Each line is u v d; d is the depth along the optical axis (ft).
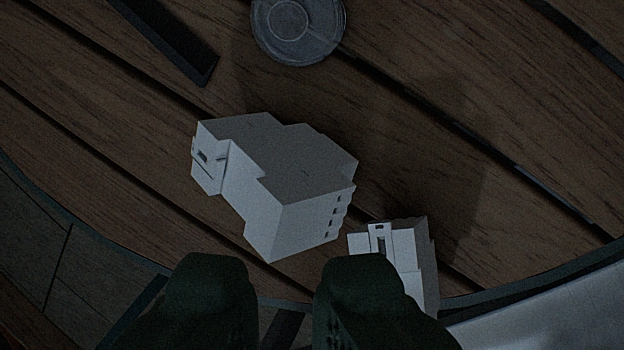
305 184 0.753
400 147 0.907
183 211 1.171
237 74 0.928
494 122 0.830
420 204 0.953
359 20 0.811
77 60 1.019
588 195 0.837
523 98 0.792
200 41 0.907
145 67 0.978
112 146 1.112
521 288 0.988
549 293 0.988
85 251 5.196
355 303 0.306
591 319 0.988
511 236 0.928
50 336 2.171
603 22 0.684
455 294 1.036
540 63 0.754
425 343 0.279
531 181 0.899
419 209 0.960
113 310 5.600
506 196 0.891
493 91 0.803
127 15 0.915
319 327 0.330
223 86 0.949
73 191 1.236
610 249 0.881
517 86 0.786
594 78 0.734
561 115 0.785
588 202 0.844
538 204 0.878
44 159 1.213
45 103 1.113
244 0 0.866
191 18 0.894
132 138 1.081
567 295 0.977
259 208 0.739
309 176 0.776
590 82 0.740
